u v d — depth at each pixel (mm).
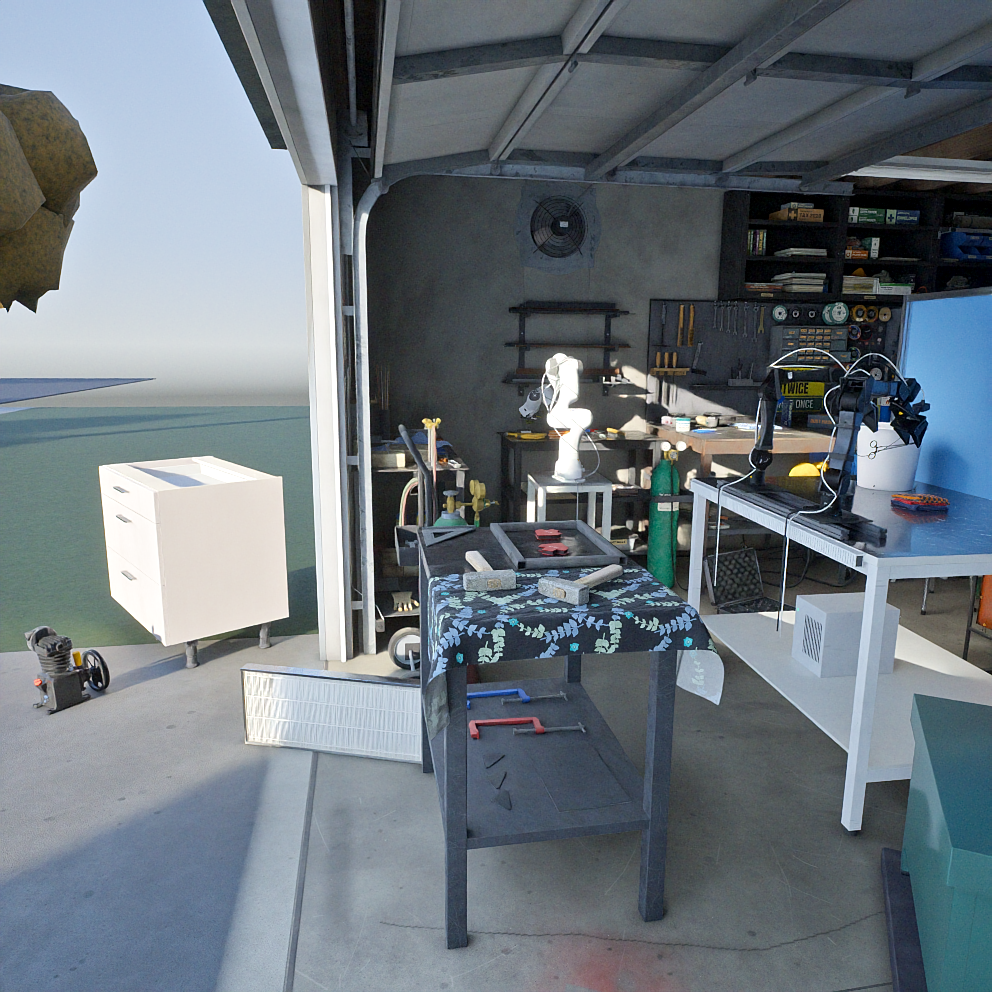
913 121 2847
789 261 4941
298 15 1524
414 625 3994
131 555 3581
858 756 2241
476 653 1668
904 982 1704
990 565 2184
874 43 2074
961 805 1515
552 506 5282
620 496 4855
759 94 2497
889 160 3783
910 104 2624
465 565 2112
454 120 2656
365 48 3185
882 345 5493
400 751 2687
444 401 5003
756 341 5282
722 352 5279
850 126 2884
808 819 2374
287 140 2464
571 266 4986
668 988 1743
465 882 1821
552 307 4958
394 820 2351
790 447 4466
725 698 3192
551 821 1872
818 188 3592
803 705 2639
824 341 5230
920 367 3327
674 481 4503
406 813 2386
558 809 1916
